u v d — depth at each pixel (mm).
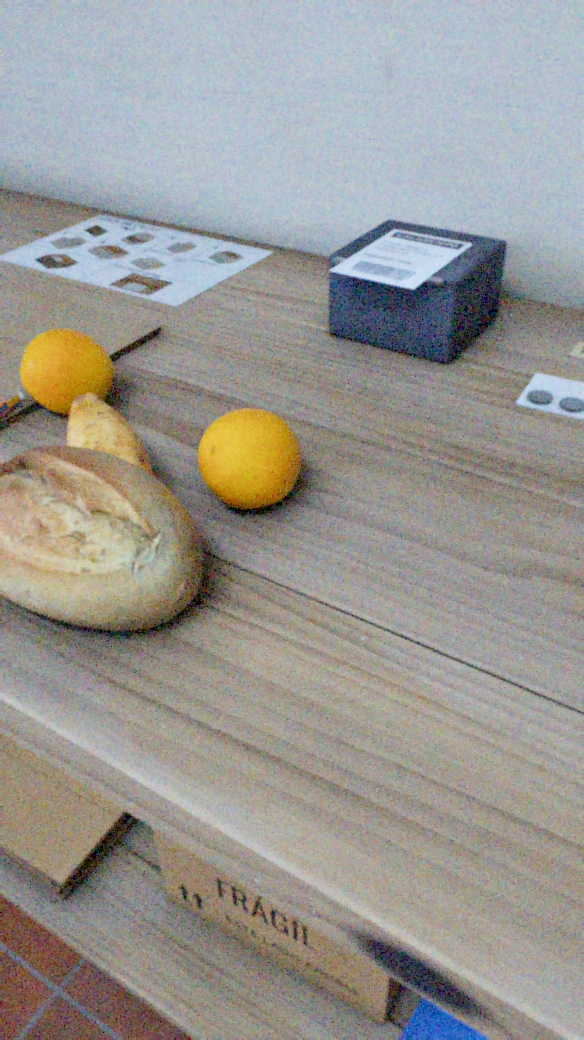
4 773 1141
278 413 659
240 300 835
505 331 767
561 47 697
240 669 448
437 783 390
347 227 896
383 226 776
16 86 1048
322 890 352
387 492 573
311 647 460
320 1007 950
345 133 842
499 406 661
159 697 434
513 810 378
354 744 408
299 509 559
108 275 892
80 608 437
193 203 992
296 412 660
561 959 326
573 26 685
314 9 793
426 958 333
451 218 827
